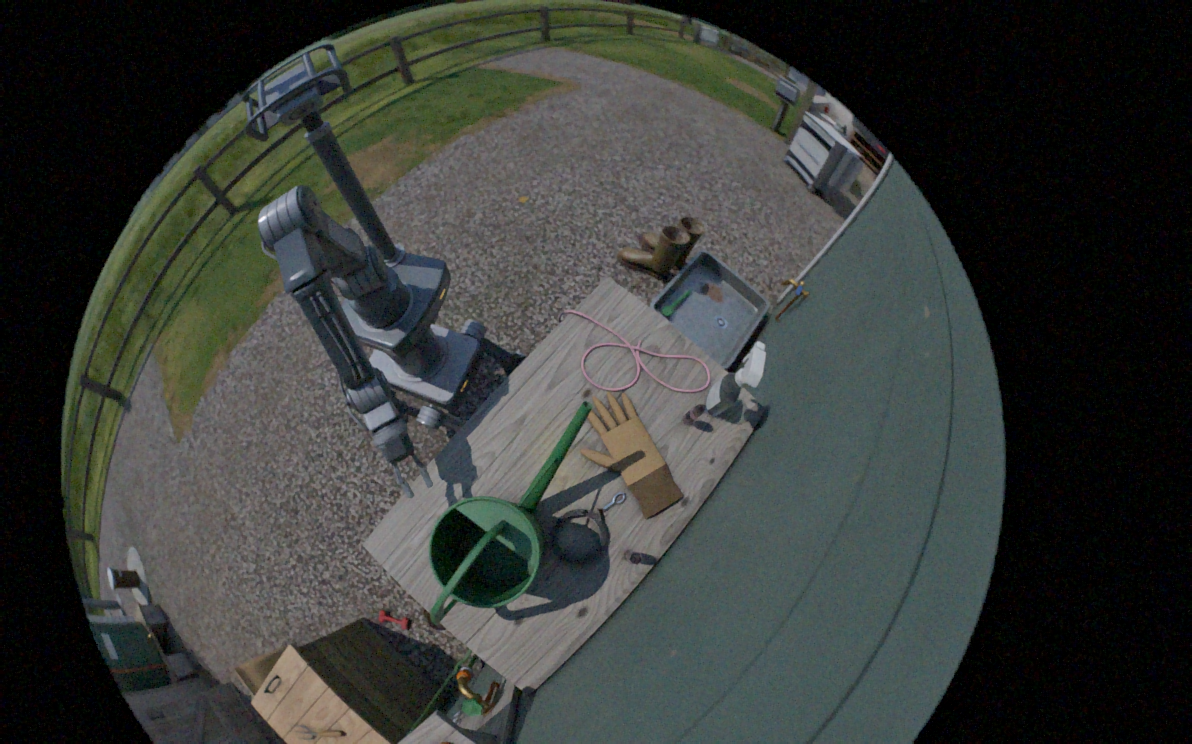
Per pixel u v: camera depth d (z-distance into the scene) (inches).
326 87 12.57
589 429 32.36
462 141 81.86
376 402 25.74
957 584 3.47
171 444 73.56
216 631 65.70
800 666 8.53
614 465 31.25
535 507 29.43
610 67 90.56
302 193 15.33
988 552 2.09
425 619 62.83
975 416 4.44
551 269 73.34
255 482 70.20
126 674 27.80
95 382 56.81
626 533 31.06
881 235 19.30
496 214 76.25
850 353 19.53
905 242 12.83
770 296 70.88
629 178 76.90
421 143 82.89
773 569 14.54
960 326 5.54
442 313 72.95
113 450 76.82
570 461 32.06
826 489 14.37
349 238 24.92
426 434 69.65
